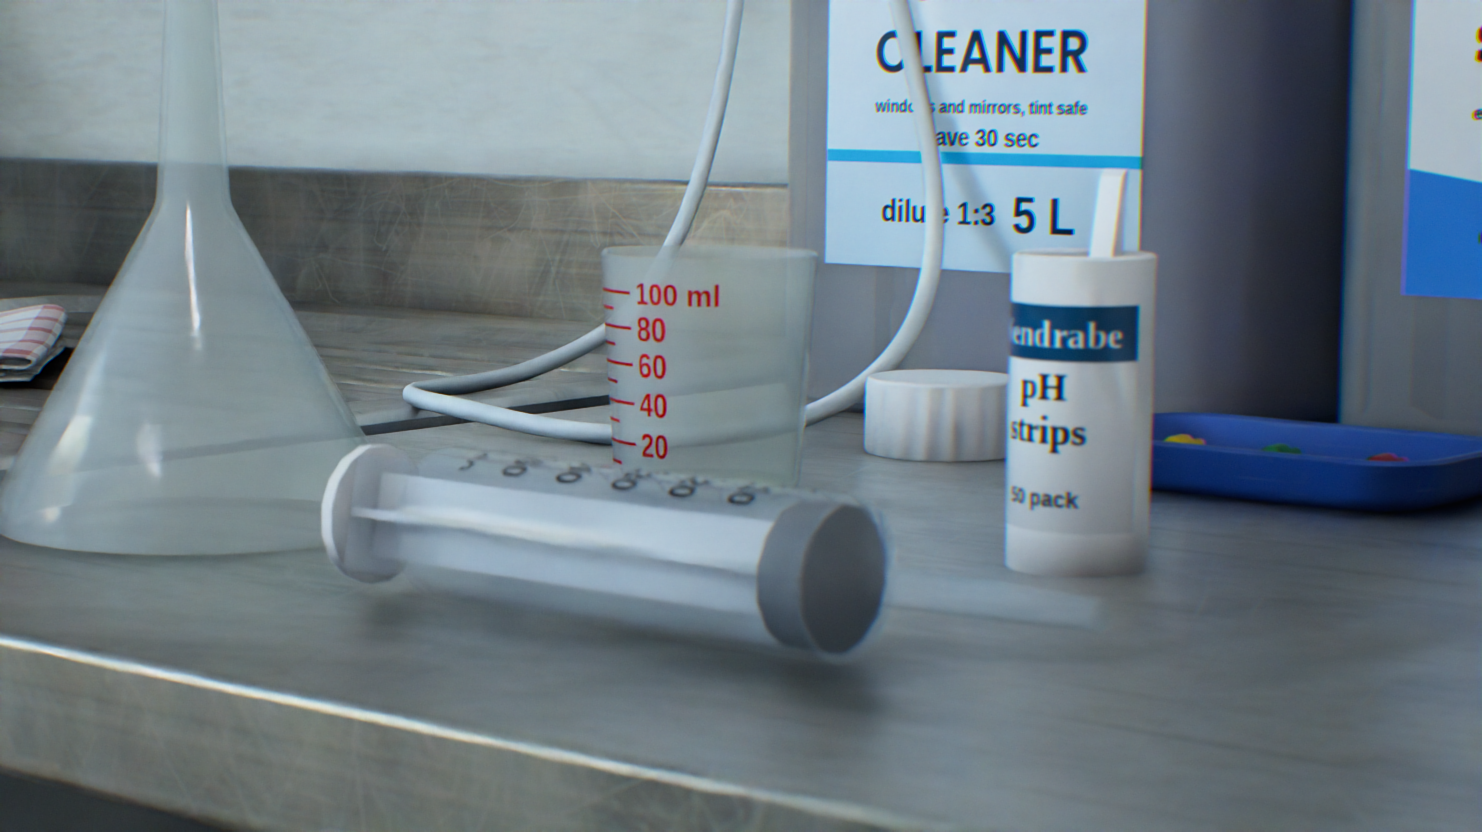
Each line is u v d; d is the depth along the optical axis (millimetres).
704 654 618
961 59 978
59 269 1567
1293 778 511
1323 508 809
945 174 986
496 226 1356
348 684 590
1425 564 721
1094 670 601
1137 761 524
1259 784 507
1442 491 799
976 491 842
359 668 605
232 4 1484
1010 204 970
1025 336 706
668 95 1303
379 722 569
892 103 997
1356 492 797
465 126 1386
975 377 918
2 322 1253
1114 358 699
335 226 1426
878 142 1003
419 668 605
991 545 751
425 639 635
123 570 720
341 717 576
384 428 1000
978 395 900
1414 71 874
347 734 575
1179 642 628
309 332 1367
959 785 508
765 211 1254
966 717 559
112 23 1545
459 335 1324
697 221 1278
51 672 634
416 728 562
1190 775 514
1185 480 832
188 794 608
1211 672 598
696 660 612
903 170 997
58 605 675
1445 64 867
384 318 1363
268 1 1466
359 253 1417
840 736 544
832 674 598
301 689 586
